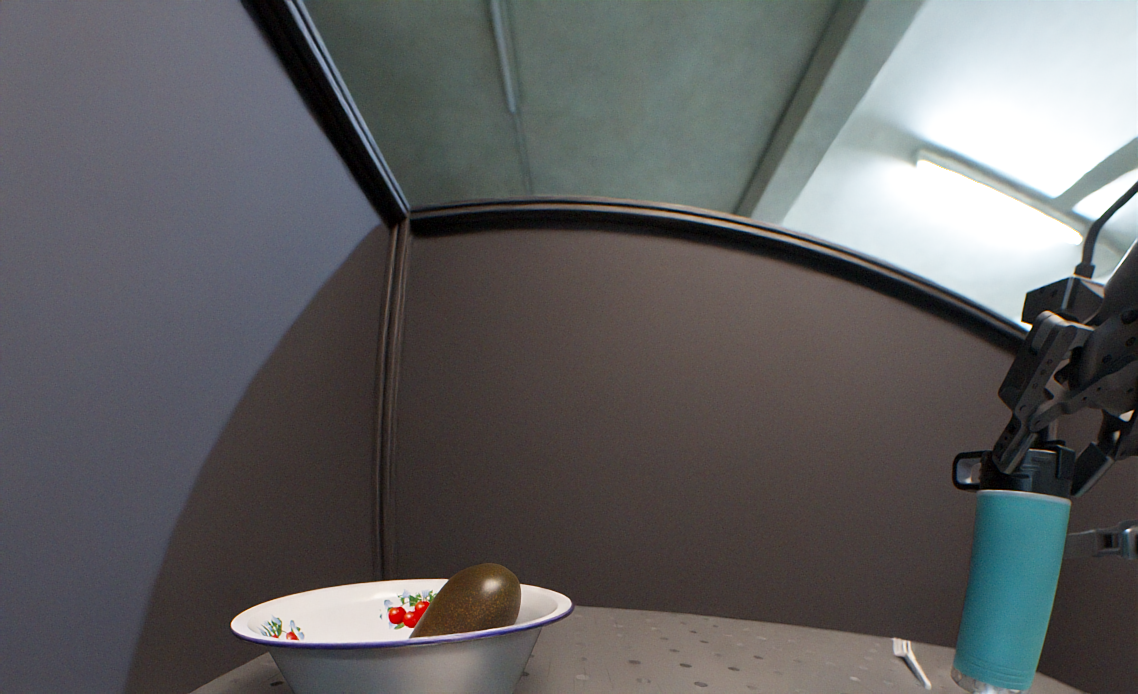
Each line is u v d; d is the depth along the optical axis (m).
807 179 1.048
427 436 0.566
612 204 0.386
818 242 0.376
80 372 0.127
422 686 0.217
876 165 0.952
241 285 0.218
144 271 0.136
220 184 0.152
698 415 0.539
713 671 0.382
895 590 0.615
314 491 0.426
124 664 0.208
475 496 0.601
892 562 0.597
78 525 0.156
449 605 0.299
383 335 0.476
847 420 0.515
